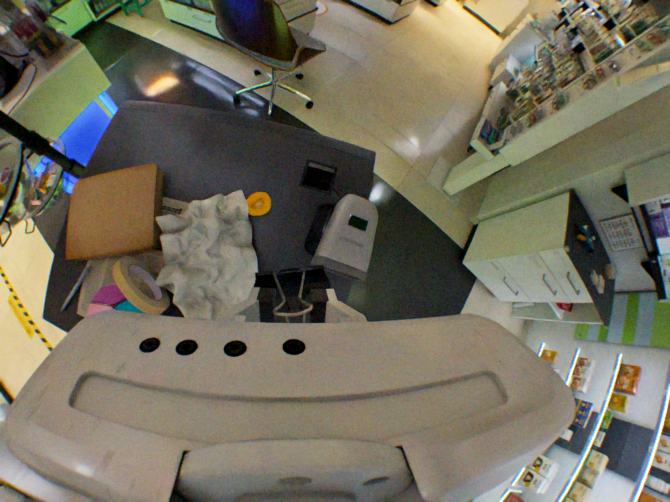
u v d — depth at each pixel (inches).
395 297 59.99
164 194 16.09
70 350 2.10
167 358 2.53
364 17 78.92
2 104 12.27
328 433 1.97
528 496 27.50
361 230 11.21
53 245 43.49
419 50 80.84
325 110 64.96
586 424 27.46
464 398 2.31
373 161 19.84
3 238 38.11
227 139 17.70
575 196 34.40
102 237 13.38
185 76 58.48
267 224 17.30
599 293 32.63
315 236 16.68
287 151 18.48
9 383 31.49
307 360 2.87
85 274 13.51
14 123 9.59
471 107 80.01
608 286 34.44
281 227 17.46
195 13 51.34
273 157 18.18
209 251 14.84
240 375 2.51
